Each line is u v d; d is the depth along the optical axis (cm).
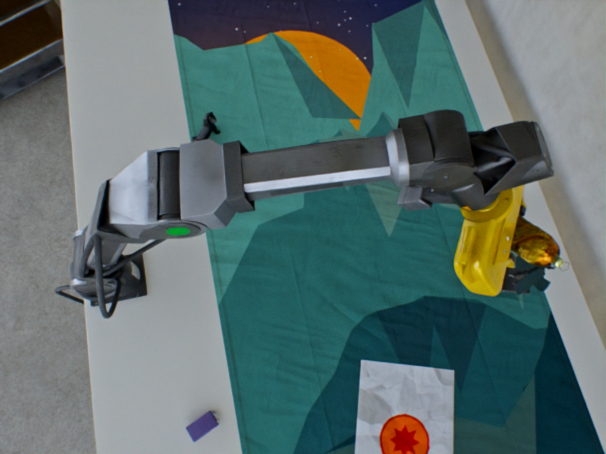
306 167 46.2
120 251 59.9
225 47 98.4
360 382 78.3
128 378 78.1
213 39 99.0
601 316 91.5
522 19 95.7
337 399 77.6
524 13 94.7
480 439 76.1
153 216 47.1
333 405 77.3
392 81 96.6
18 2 179.4
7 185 173.8
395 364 79.4
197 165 47.7
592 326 82.2
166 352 79.4
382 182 89.7
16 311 159.8
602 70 78.3
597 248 88.6
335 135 92.6
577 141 87.7
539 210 88.6
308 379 78.5
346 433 76.0
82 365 154.9
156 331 80.5
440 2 103.2
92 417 150.1
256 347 79.9
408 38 100.0
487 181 50.3
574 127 87.7
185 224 47.7
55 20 177.2
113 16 100.4
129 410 76.5
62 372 154.1
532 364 79.9
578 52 82.7
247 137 92.1
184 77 96.0
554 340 81.2
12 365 154.5
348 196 88.7
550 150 96.0
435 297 83.1
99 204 51.2
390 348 80.3
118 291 72.0
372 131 93.0
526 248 59.2
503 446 75.9
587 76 81.8
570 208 93.7
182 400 77.2
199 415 76.5
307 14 101.4
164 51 97.9
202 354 79.5
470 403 77.8
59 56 188.2
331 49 98.8
